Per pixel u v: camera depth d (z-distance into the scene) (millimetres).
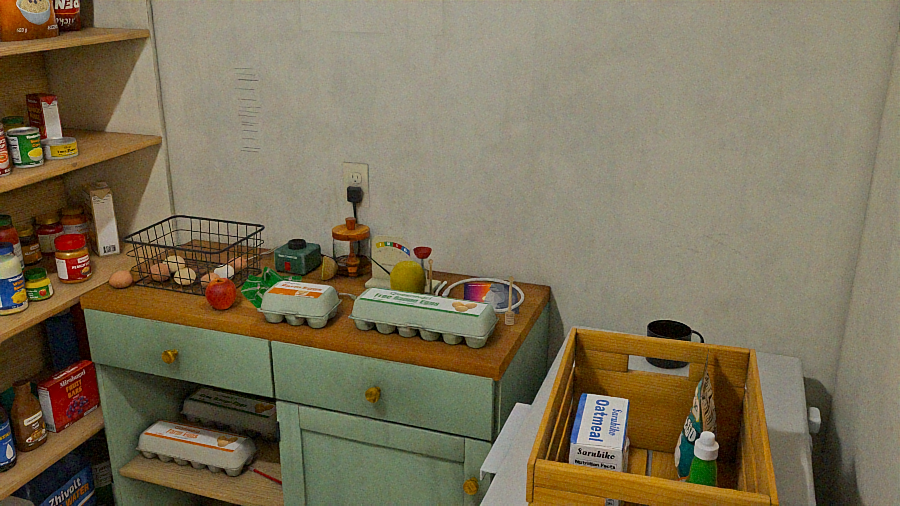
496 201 1991
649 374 1398
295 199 2184
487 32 1868
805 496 1332
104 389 2038
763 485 1042
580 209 1926
